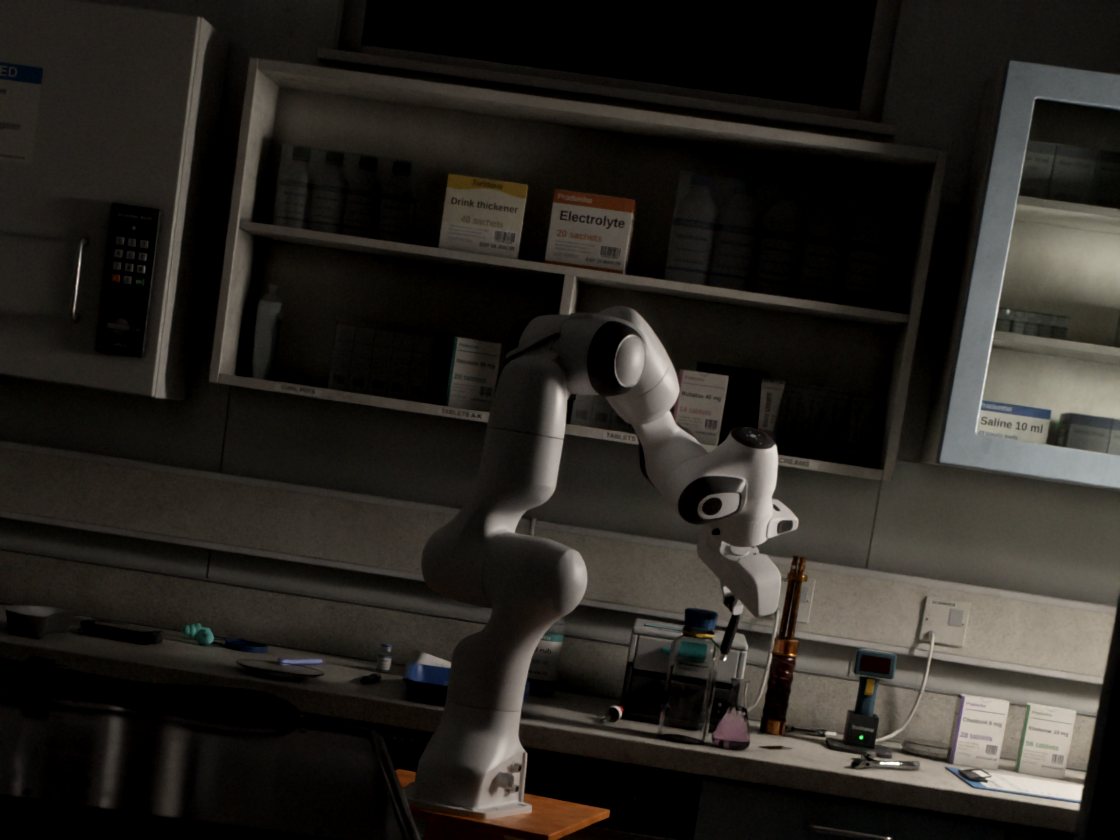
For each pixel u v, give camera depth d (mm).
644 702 4334
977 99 4444
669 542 4580
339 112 4556
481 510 3568
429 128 4543
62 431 4705
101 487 4676
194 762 2158
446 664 4532
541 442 3537
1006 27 4420
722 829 4108
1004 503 4539
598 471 4609
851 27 10180
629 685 4334
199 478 4654
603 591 4605
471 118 4532
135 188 4331
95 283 4363
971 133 4454
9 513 4704
